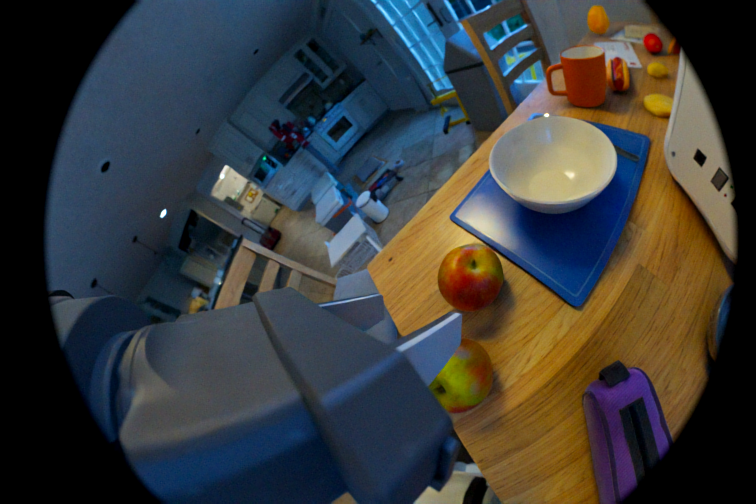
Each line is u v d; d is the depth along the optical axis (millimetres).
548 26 525
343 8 1418
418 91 2223
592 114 182
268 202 5823
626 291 99
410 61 1817
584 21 336
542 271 166
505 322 173
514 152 215
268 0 865
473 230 249
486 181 271
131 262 1330
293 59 2469
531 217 200
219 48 949
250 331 51
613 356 85
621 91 144
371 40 1819
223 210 3534
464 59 914
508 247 205
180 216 2604
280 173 3367
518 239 200
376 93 3281
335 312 107
